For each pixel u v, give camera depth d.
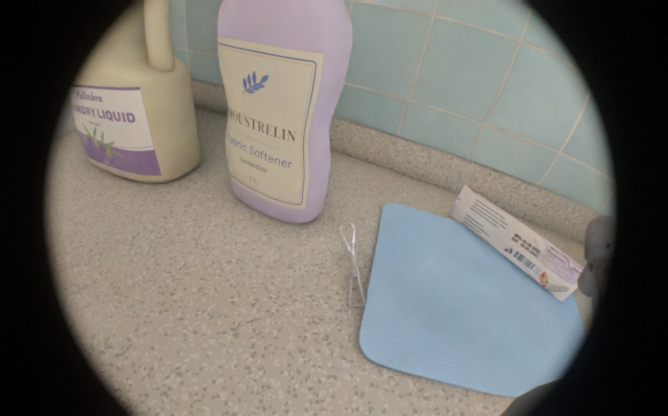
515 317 0.196
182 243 0.211
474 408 0.141
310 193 0.226
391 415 0.136
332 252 0.230
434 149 0.332
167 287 0.177
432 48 0.273
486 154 0.311
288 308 0.181
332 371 0.152
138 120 0.216
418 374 0.153
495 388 0.149
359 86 0.333
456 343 0.173
